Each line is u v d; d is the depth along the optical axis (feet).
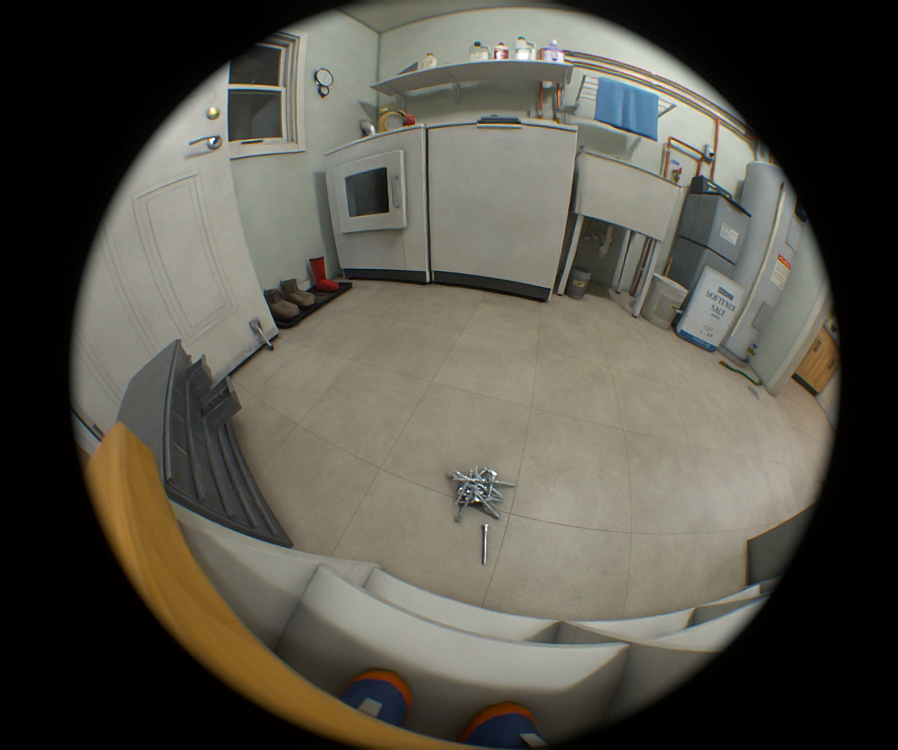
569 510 1.301
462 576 1.020
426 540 1.192
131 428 0.396
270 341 2.795
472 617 0.709
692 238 2.597
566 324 3.194
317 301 3.837
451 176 2.698
